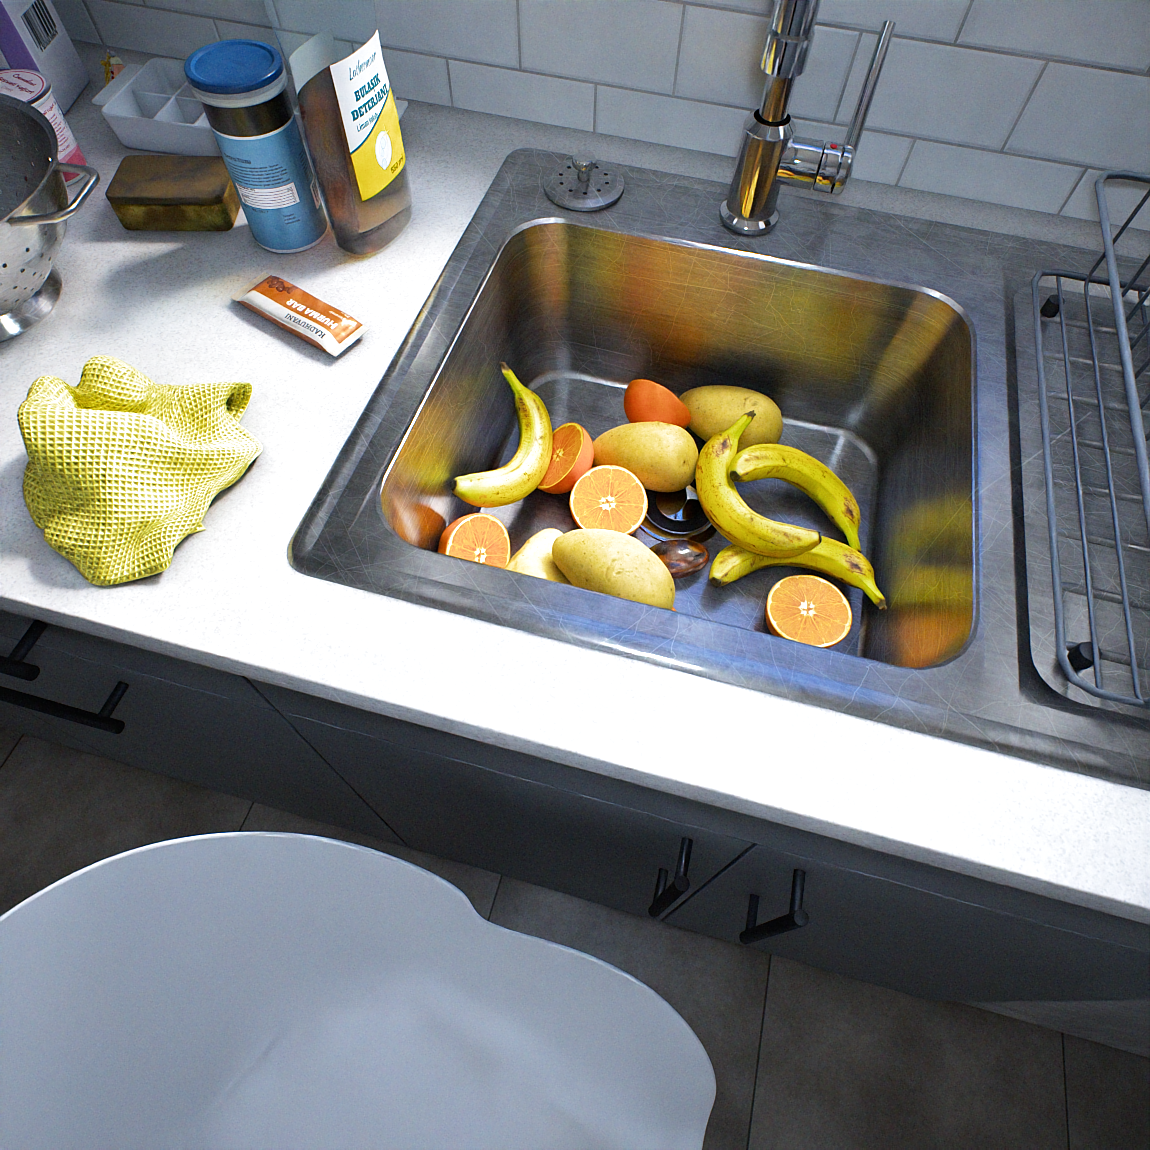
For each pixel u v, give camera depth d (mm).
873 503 721
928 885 533
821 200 684
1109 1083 1097
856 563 642
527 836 791
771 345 709
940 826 401
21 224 487
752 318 691
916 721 428
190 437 503
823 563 655
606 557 570
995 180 679
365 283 612
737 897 770
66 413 443
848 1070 1096
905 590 590
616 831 654
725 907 842
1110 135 626
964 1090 1088
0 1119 487
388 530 486
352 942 697
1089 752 421
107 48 792
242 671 455
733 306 686
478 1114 703
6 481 500
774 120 585
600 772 436
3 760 1292
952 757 421
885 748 423
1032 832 401
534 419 689
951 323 626
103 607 454
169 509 471
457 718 425
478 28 685
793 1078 1089
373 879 557
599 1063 674
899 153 681
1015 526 502
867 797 408
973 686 441
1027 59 597
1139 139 623
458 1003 735
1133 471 538
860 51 622
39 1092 510
